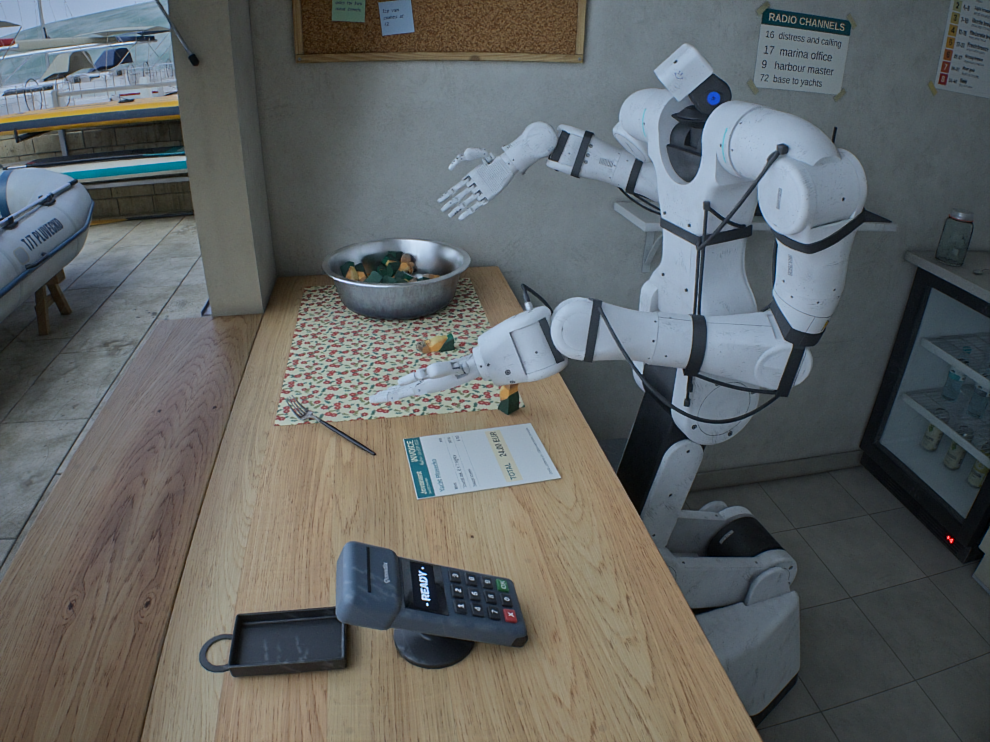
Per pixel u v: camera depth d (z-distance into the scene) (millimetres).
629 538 797
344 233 1619
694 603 1302
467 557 765
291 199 1554
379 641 649
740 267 983
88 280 4128
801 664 1587
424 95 1495
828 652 1616
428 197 1615
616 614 687
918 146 1786
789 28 1554
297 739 542
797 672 1465
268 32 1362
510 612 637
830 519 2117
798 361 858
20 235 2764
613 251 1778
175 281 4102
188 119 1199
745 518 1455
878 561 1922
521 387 1138
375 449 961
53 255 2970
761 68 1596
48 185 3438
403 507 845
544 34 1465
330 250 1633
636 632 664
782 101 1651
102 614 651
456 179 1606
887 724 1396
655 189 1312
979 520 1746
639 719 569
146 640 627
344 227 1612
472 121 1544
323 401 1080
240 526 798
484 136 1567
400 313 1347
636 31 1504
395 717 569
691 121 874
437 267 1555
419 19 1401
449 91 1501
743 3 1508
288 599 695
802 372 872
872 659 1582
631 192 1359
